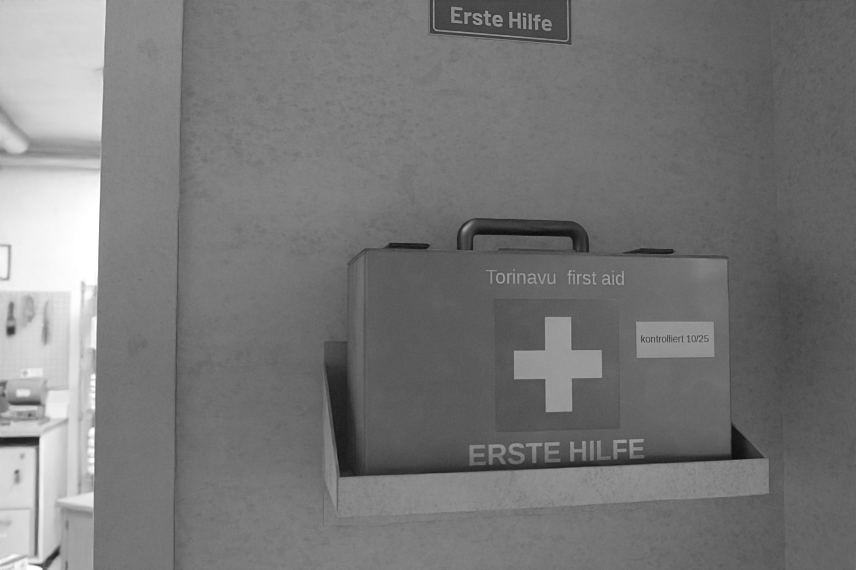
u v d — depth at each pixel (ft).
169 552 2.173
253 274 2.298
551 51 2.537
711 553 2.555
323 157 2.361
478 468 1.921
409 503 1.820
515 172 2.487
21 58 11.468
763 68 2.702
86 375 16.806
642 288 2.041
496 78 2.492
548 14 2.534
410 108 2.427
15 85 12.745
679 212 2.601
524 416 1.954
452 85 2.460
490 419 1.935
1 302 16.468
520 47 2.515
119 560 2.144
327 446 2.075
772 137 2.694
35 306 16.471
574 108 2.543
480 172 2.463
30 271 16.686
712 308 2.081
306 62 2.367
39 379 15.422
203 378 2.251
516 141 2.494
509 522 2.417
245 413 2.270
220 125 2.302
